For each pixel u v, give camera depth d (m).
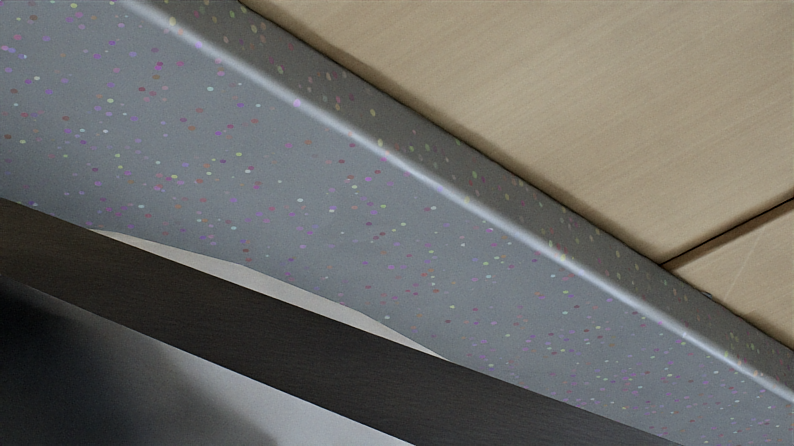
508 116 0.501
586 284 0.528
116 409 0.066
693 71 0.487
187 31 0.428
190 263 0.082
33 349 0.069
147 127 0.456
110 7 0.417
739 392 0.590
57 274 0.063
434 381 0.059
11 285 0.074
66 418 0.065
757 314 0.599
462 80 0.487
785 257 0.560
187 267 0.070
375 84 0.487
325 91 0.459
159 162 0.469
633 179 0.529
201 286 0.067
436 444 0.050
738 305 0.584
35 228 0.072
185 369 0.071
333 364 0.058
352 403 0.053
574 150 0.516
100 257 0.069
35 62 0.432
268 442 0.068
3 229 0.070
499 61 0.480
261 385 0.072
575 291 0.531
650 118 0.504
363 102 0.469
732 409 0.600
